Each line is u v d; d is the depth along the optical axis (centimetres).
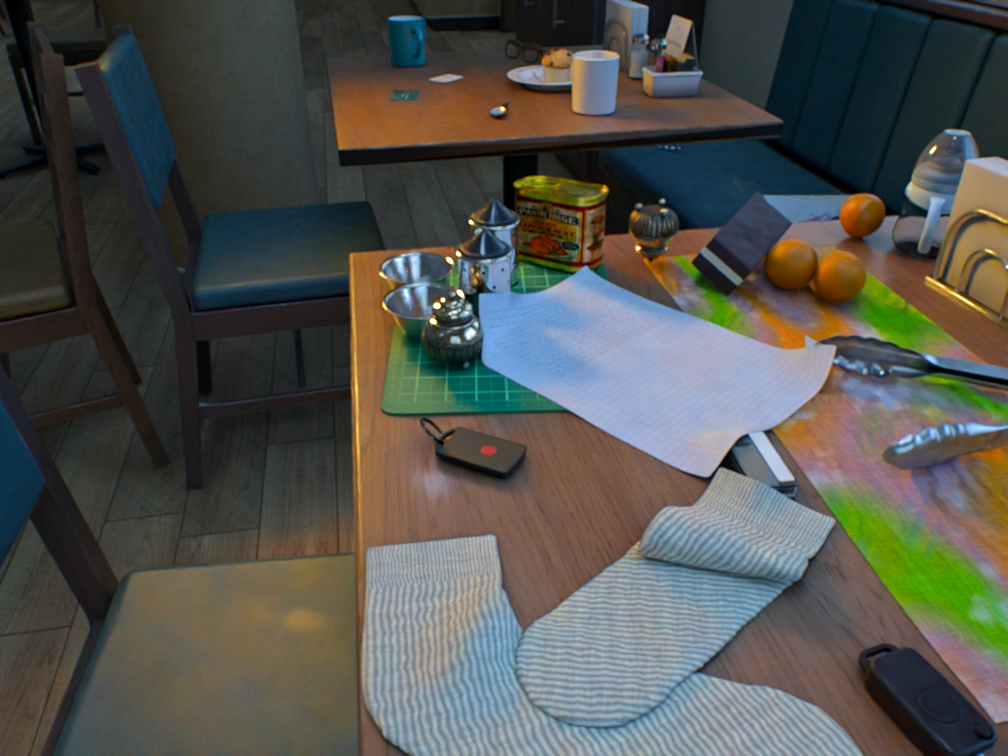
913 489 58.8
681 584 50.7
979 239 82.0
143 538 164.7
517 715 42.9
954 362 69.2
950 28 171.5
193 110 241.4
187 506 172.8
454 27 669.5
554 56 162.0
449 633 46.5
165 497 175.3
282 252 169.6
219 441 192.4
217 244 173.4
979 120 163.7
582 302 83.9
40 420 166.9
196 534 165.5
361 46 614.8
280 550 161.5
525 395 69.3
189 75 236.4
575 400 68.4
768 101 240.0
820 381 69.7
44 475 83.5
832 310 82.5
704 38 305.0
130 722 76.5
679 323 80.3
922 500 57.8
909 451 58.3
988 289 81.7
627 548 54.0
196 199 255.6
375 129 140.6
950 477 59.9
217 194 254.9
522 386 70.5
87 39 382.2
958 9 170.6
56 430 196.5
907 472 60.5
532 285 87.5
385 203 327.8
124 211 321.7
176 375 217.5
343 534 165.3
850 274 80.3
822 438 64.1
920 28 180.0
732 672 45.7
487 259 75.9
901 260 93.1
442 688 43.6
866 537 54.7
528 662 45.3
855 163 201.3
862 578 51.7
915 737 41.6
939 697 42.2
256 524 168.0
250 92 244.6
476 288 77.3
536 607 49.8
